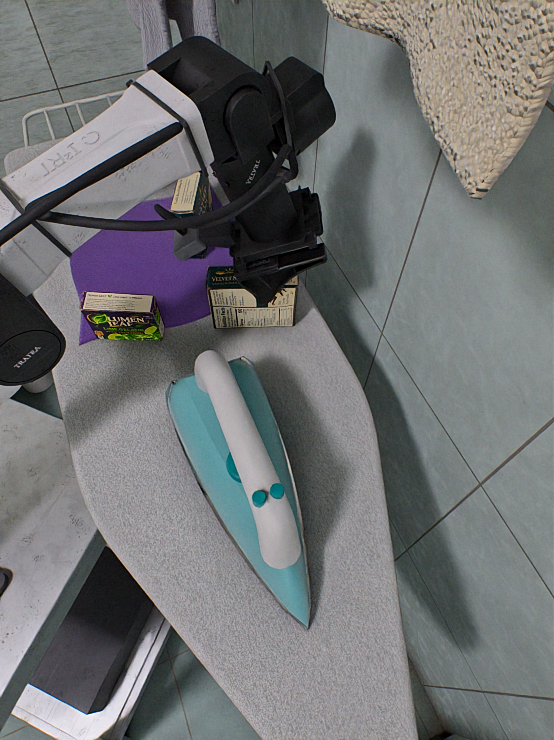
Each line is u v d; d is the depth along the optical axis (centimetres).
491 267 47.0
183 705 116.7
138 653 109.2
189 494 55.4
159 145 34.4
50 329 38.6
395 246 62.1
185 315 67.8
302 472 56.8
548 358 44.0
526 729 73.7
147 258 73.0
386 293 68.5
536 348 45.0
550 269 40.5
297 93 42.8
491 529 63.5
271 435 51.8
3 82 101.5
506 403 51.8
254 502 40.5
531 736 72.9
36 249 35.0
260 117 39.0
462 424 61.5
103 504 54.8
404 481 85.7
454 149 15.3
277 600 49.4
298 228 51.2
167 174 38.4
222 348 65.3
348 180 67.8
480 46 13.5
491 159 14.1
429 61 15.5
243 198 36.5
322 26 60.6
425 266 57.3
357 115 60.0
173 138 36.2
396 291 65.7
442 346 59.7
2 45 96.5
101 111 113.8
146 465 57.1
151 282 70.7
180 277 71.2
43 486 61.3
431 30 15.1
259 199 45.5
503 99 13.3
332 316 91.4
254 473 42.2
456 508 70.7
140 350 65.0
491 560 66.3
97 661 99.6
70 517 59.4
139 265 72.3
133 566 51.7
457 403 60.9
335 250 79.9
